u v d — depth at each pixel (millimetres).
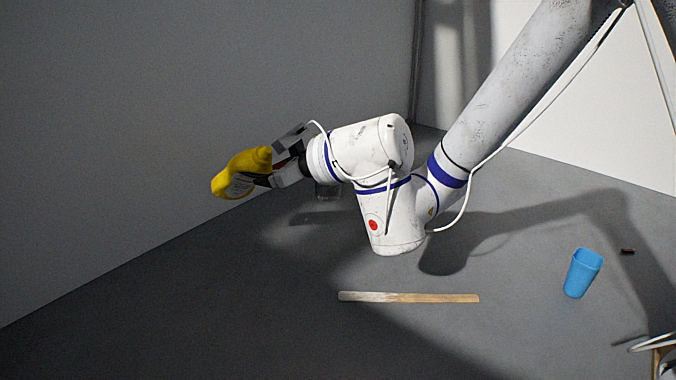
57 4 527
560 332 622
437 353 604
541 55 429
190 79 809
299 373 573
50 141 601
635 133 1102
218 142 932
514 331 636
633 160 1138
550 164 1309
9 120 526
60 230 664
